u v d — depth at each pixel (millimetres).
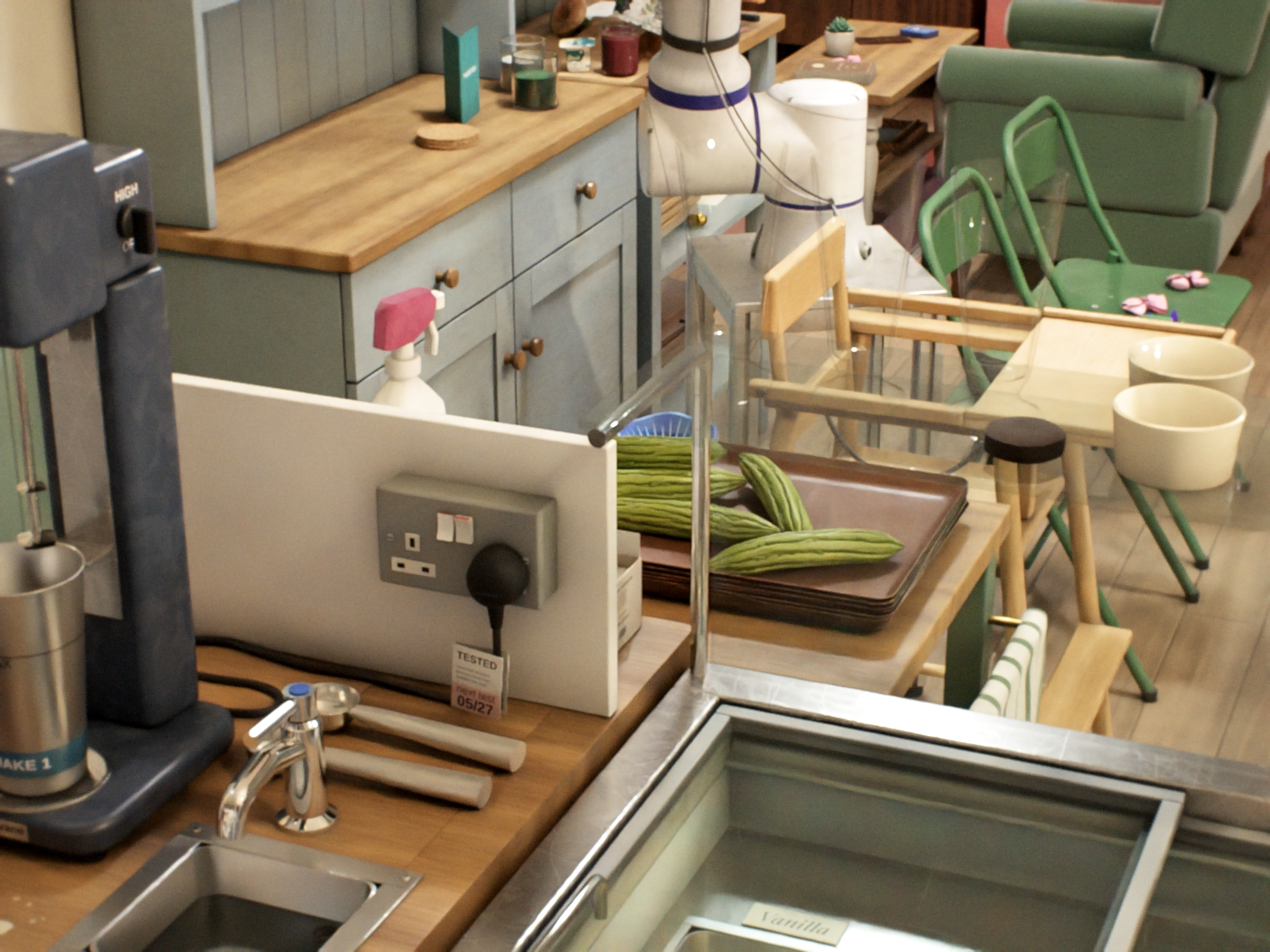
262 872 1698
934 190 6730
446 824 1740
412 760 1828
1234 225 5688
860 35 6674
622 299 4132
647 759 1869
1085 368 3078
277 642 1997
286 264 3190
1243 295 4397
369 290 3231
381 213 3329
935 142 6690
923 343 3615
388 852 1702
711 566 2172
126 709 1803
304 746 1702
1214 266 5512
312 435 1902
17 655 1648
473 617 1907
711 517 2230
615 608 1865
